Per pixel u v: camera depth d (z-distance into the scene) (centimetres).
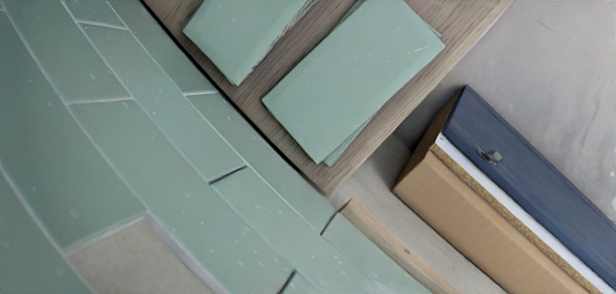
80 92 33.8
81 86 34.5
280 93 59.9
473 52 152.2
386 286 51.8
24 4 34.5
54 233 20.9
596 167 150.7
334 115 59.8
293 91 59.9
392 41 60.0
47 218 21.3
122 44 47.2
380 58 59.9
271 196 49.0
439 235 92.8
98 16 46.8
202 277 30.4
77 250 22.7
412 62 59.9
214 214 37.3
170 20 62.0
